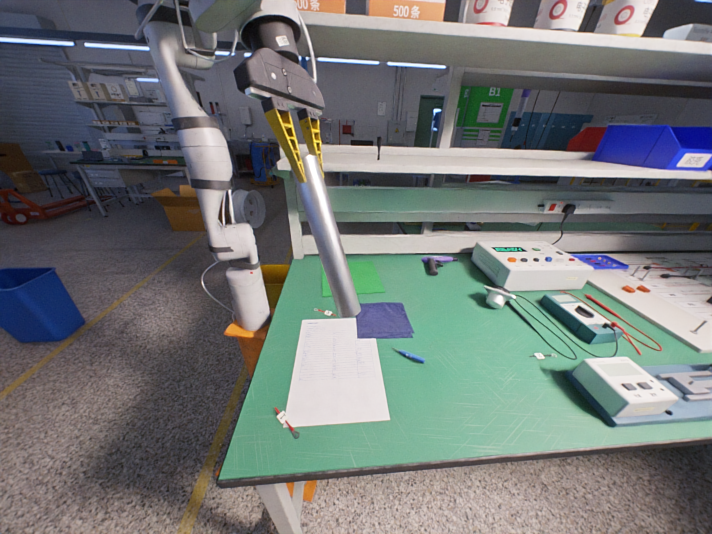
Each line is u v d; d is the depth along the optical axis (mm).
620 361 525
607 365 515
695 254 1173
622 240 1133
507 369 585
